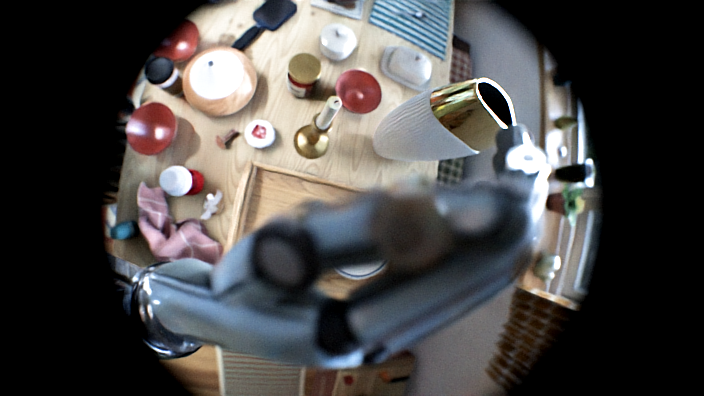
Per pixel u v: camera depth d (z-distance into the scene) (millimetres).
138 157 407
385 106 590
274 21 466
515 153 72
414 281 57
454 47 1030
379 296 57
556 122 645
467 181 1033
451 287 54
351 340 54
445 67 649
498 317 718
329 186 548
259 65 481
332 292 567
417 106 306
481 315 793
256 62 478
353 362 63
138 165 409
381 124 425
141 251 420
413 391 1014
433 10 623
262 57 481
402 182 51
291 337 55
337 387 908
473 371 737
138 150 363
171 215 443
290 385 1313
